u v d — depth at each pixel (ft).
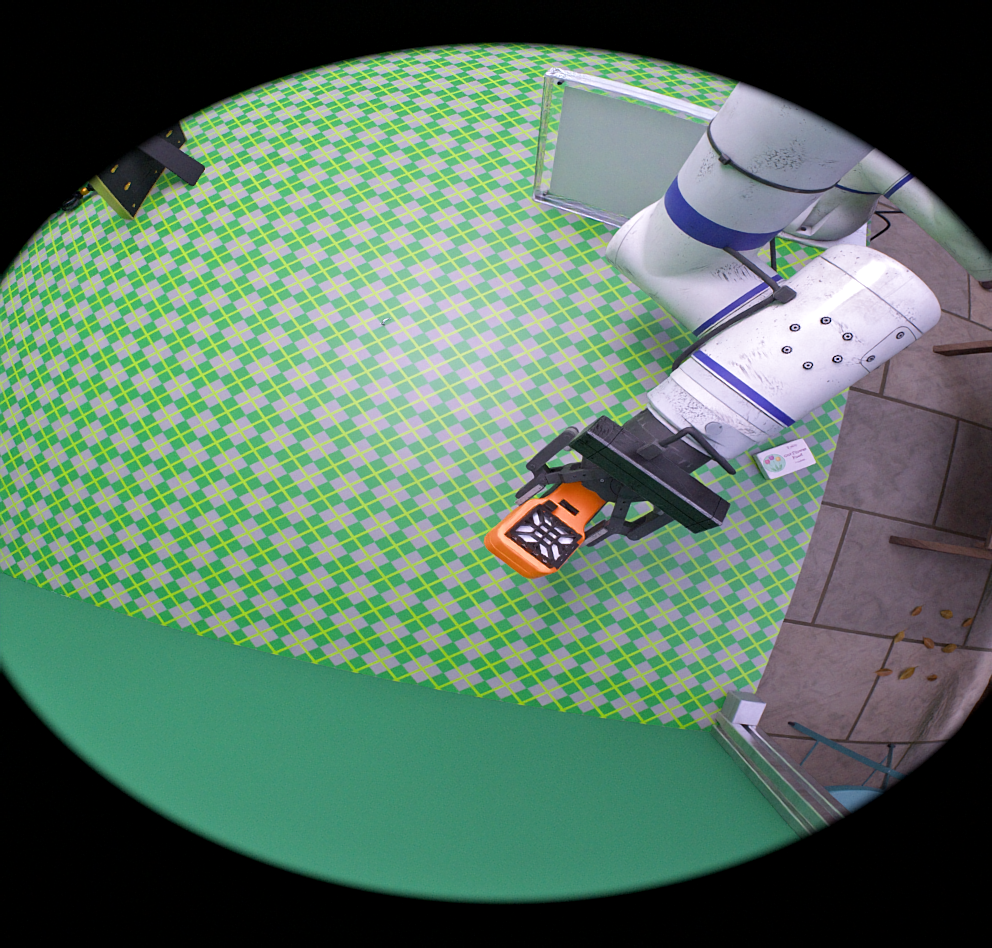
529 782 1.350
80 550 1.950
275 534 1.954
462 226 2.014
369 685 1.834
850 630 4.416
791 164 0.808
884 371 4.534
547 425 1.974
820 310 0.918
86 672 1.379
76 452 1.970
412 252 2.009
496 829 1.093
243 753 1.204
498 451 1.970
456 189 2.023
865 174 1.471
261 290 2.002
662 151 1.482
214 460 1.968
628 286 2.001
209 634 1.935
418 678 1.927
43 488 1.963
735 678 1.926
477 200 2.021
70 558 1.948
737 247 1.137
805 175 0.831
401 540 1.953
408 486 1.963
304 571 1.947
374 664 1.930
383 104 2.049
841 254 0.903
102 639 1.648
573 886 0.877
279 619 1.938
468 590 1.944
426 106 2.047
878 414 4.508
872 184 1.512
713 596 1.942
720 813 1.280
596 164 1.673
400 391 1.981
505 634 1.936
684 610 1.940
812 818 1.125
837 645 4.402
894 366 4.528
